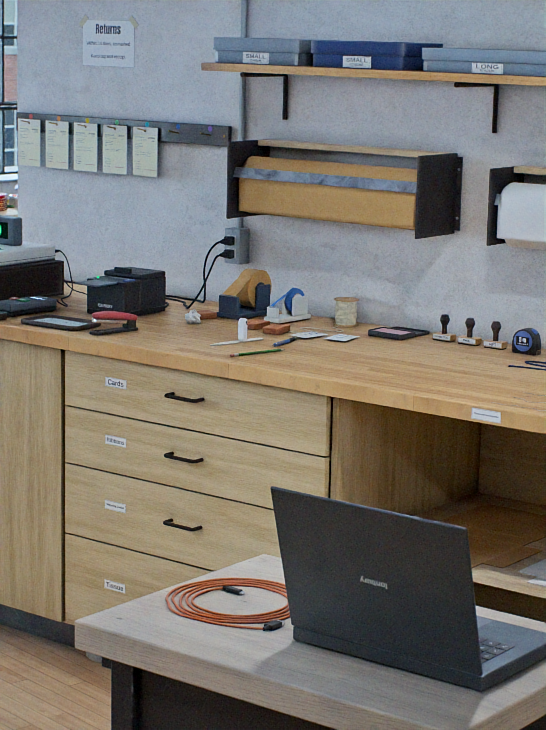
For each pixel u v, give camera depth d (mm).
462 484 4876
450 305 4949
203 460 4619
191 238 5485
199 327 4991
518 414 3992
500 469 4897
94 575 4919
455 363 4547
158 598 2780
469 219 4874
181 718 2614
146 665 2592
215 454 4591
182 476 4670
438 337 4863
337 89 5080
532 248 4663
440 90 4873
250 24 5236
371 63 4728
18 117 5841
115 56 5571
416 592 2415
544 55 4410
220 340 4796
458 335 4946
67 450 4916
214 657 2528
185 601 2769
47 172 5820
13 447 5046
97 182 5691
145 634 2616
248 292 5166
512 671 2472
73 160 5742
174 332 4902
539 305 4778
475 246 4874
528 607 4902
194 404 4611
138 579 4819
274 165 5079
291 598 2571
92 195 5712
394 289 5055
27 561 5075
